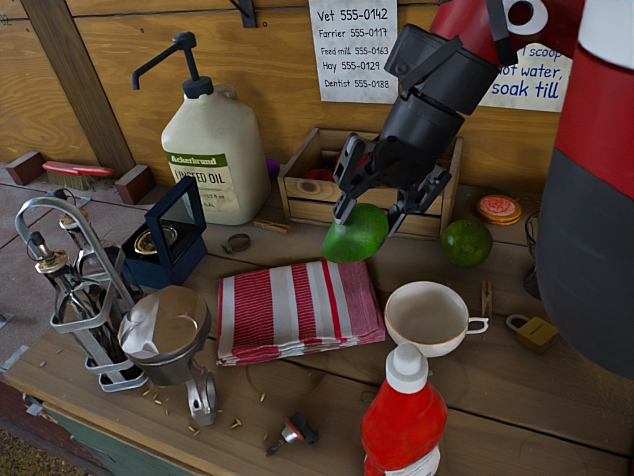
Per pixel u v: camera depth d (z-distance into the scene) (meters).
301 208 0.763
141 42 0.902
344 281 0.650
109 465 0.755
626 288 0.175
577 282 0.195
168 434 0.508
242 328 0.604
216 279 0.704
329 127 0.864
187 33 0.658
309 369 0.556
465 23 0.382
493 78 0.414
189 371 0.413
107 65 0.978
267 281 0.670
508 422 0.476
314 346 0.565
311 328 0.593
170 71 0.922
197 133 0.701
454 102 0.413
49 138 1.242
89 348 0.504
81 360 0.607
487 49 0.387
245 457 0.478
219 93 0.765
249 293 0.653
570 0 0.342
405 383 0.300
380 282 0.658
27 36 1.013
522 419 0.474
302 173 0.810
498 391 0.502
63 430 1.062
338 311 0.613
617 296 0.180
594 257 0.181
